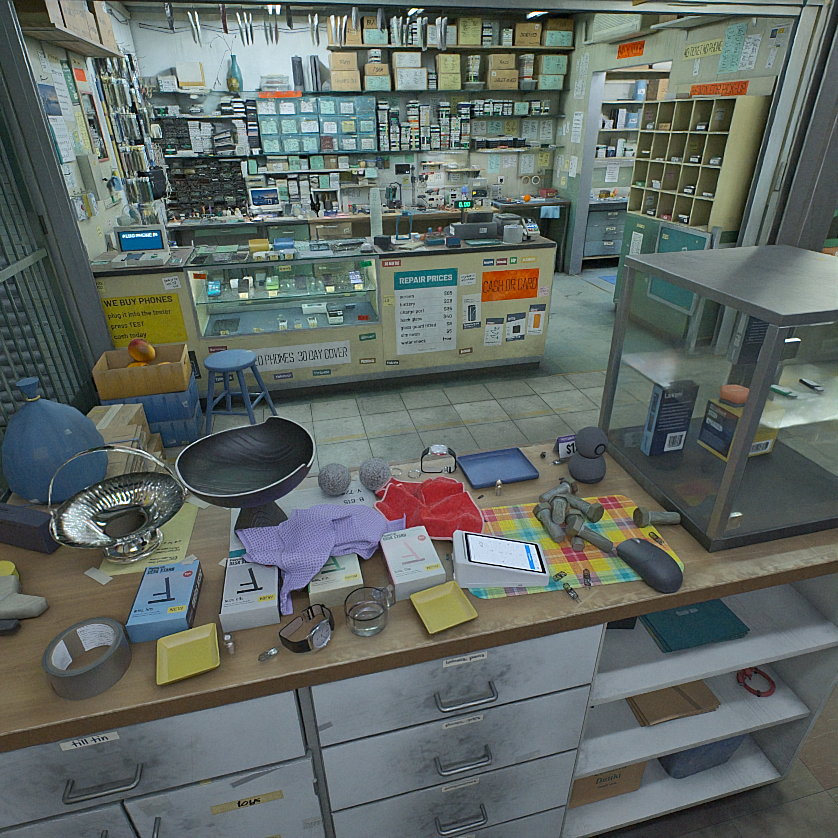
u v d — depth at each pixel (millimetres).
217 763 870
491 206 6643
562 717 1040
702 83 4143
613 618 929
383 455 3053
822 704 1310
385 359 3713
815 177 1185
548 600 928
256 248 3489
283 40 5422
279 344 3497
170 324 3286
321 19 5390
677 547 1038
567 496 1144
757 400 871
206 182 5804
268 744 878
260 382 3320
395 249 3480
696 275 1008
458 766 1035
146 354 3061
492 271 3600
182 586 914
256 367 3272
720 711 1337
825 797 1494
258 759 889
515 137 6342
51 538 1040
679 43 4352
